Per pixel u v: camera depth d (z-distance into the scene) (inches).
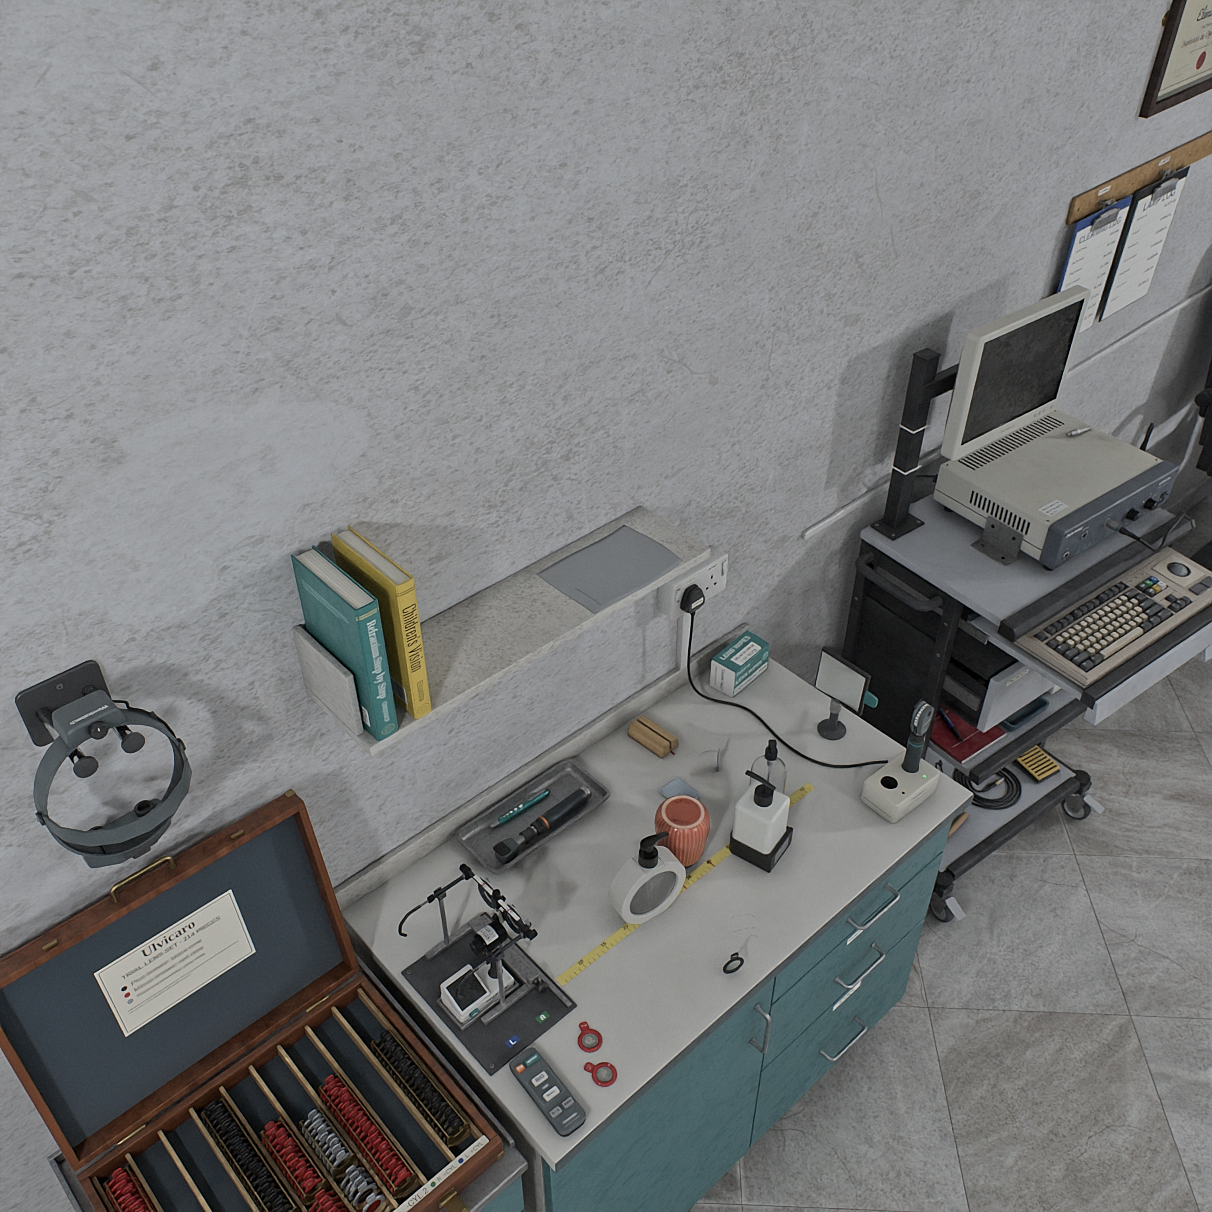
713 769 88.99
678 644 93.06
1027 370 95.75
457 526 70.03
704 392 80.05
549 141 61.03
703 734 91.75
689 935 77.91
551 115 60.34
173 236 50.09
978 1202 95.98
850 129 77.14
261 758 68.32
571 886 80.90
